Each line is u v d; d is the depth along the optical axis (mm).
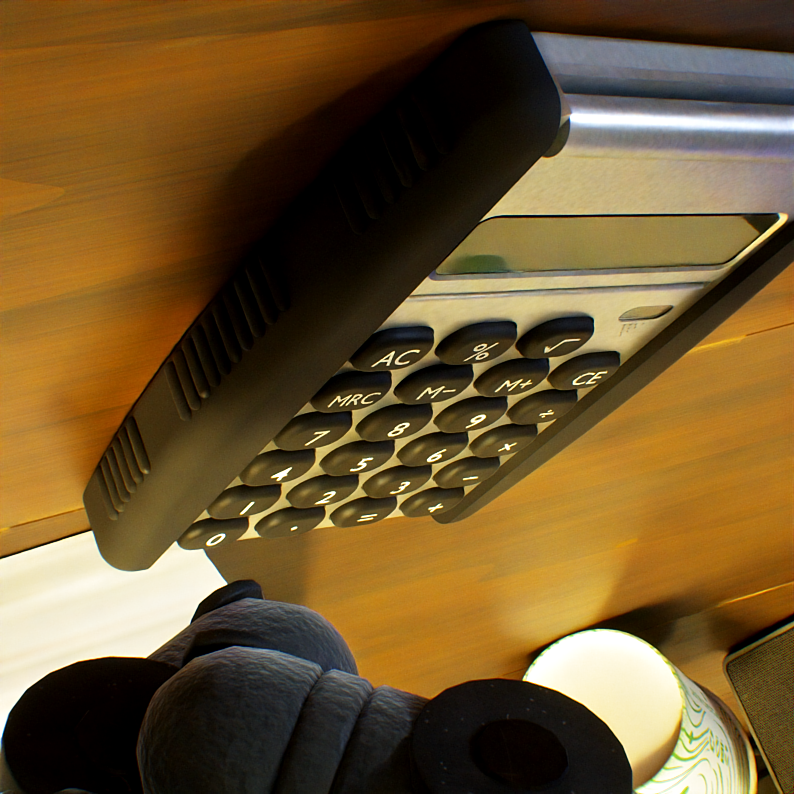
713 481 407
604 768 152
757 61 205
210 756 151
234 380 215
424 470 270
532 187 192
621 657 514
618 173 197
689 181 206
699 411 348
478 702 157
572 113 180
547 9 185
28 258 193
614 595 489
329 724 152
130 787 158
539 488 358
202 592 281
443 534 363
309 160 196
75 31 158
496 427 267
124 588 279
